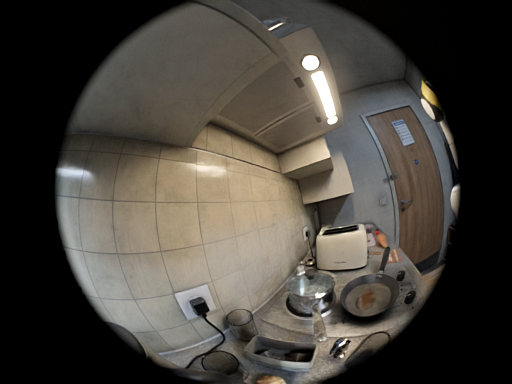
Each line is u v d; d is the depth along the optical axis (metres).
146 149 0.171
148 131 0.157
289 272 0.467
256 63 0.098
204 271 0.210
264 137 0.478
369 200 0.805
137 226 0.134
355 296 0.166
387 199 0.662
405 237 0.434
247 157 0.443
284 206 0.571
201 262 0.214
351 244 0.349
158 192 0.185
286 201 0.601
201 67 0.086
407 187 0.483
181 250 0.191
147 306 0.073
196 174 0.267
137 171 0.152
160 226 0.172
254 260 0.334
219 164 0.331
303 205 0.802
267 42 0.064
